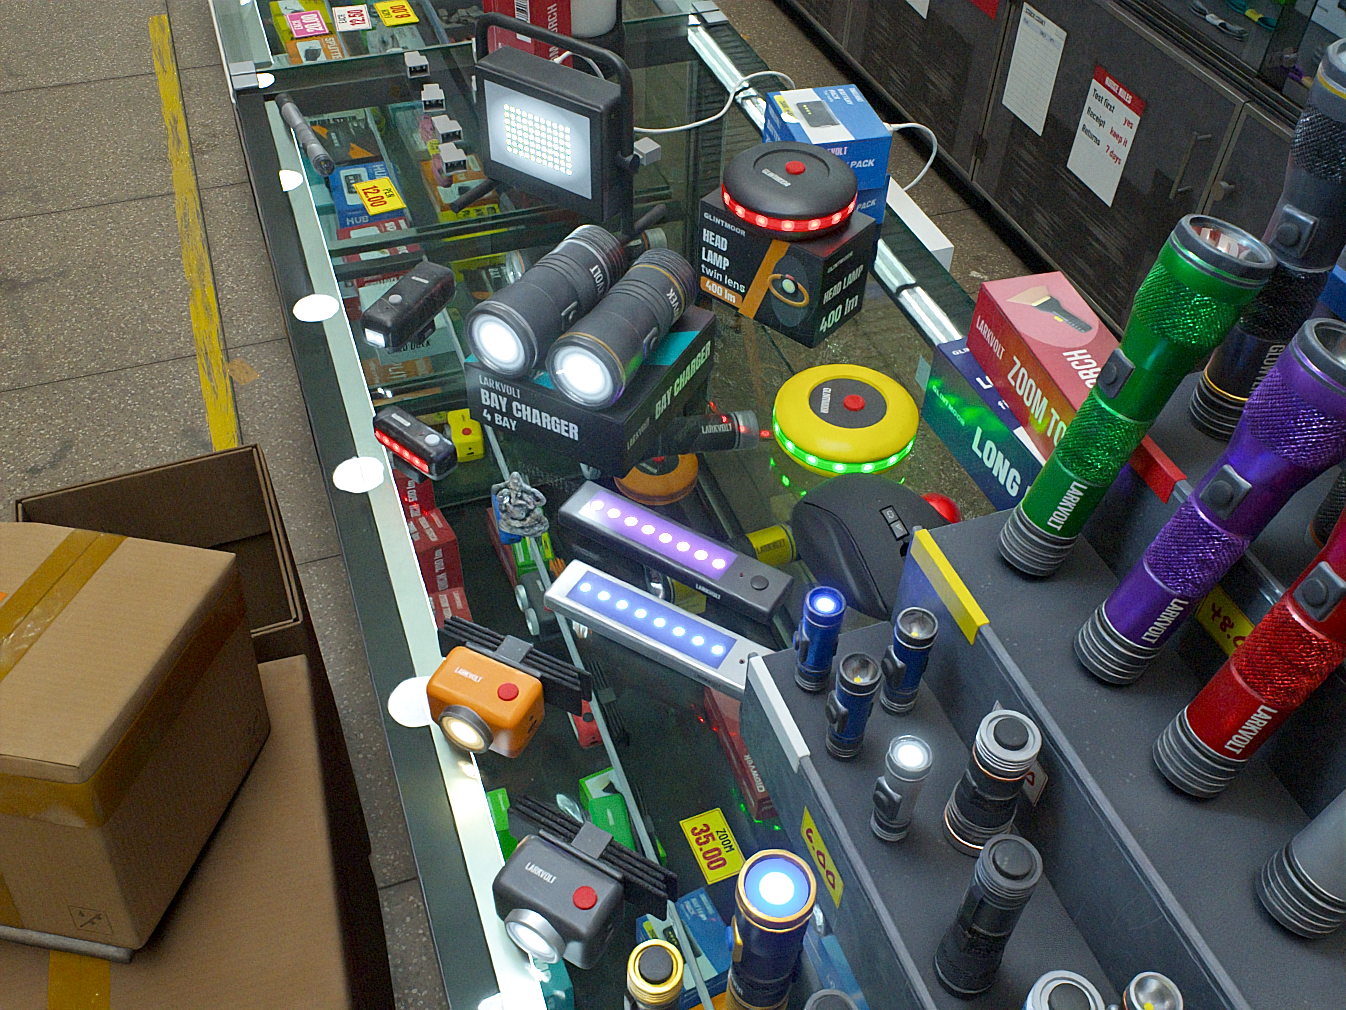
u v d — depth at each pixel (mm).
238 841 1100
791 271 865
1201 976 444
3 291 2482
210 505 1502
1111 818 479
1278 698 449
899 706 588
